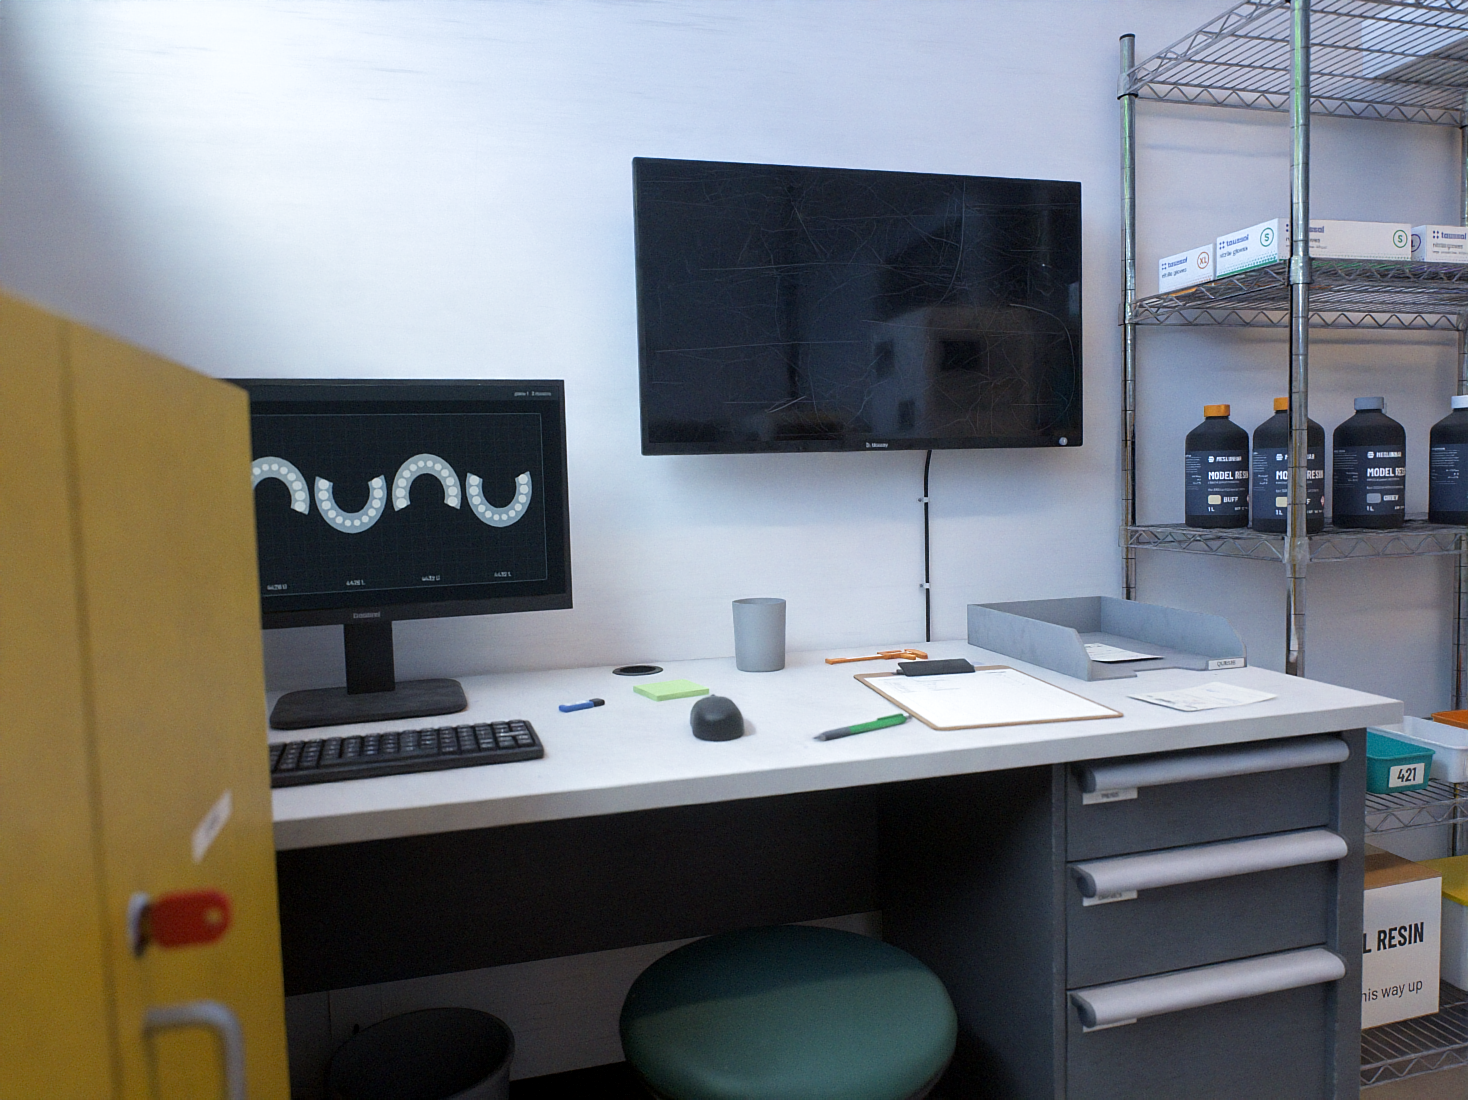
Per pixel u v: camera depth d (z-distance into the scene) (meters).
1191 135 1.786
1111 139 1.745
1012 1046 1.236
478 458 1.336
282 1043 0.774
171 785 0.520
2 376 0.346
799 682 1.397
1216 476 1.626
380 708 1.236
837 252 1.535
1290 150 1.373
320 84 1.416
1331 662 1.933
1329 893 1.235
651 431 1.477
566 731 1.160
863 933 1.709
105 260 1.360
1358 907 1.231
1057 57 1.710
